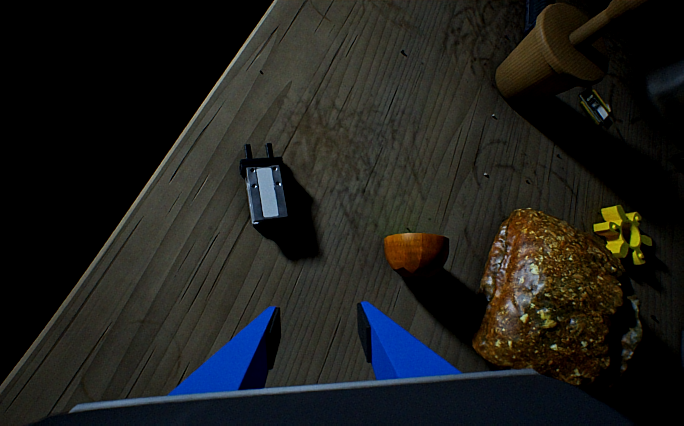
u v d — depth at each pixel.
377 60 0.375
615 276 0.296
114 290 0.239
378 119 0.355
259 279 0.275
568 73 0.349
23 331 0.870
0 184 0.928
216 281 0.263
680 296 0.454
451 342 0.321
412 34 0.404
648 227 0.469
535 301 0.285
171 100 1.141
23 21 1.048
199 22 1.248
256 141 0.303
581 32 0.352
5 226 0.909
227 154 0.291
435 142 0.375
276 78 0.326
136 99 1.103
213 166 0.285
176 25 1.214
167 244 0.258
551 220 0.324
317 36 0.355
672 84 0.494
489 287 0.330
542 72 0.370
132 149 1.061
